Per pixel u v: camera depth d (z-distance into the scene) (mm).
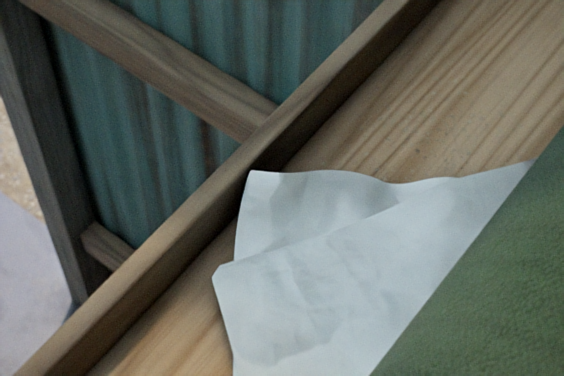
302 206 503
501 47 594
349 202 510
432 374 332
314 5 1202
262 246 500
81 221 2214
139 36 1473
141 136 1807
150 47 1461
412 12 582
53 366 441
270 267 491
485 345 329
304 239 504
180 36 1456
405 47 593
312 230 505
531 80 579
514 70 583
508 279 350
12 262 2617
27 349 2478
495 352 325
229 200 505
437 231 481
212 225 504
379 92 574
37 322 2519
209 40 1442
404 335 377
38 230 2673
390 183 538
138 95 1709
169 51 1456
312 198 505
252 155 505
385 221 493
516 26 603
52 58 1842
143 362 479
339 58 542
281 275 487
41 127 1897
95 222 2256
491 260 367
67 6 1509
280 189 495
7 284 2581
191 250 499
